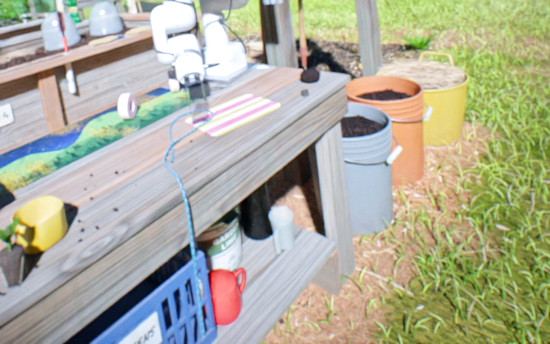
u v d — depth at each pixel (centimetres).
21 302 51.2
